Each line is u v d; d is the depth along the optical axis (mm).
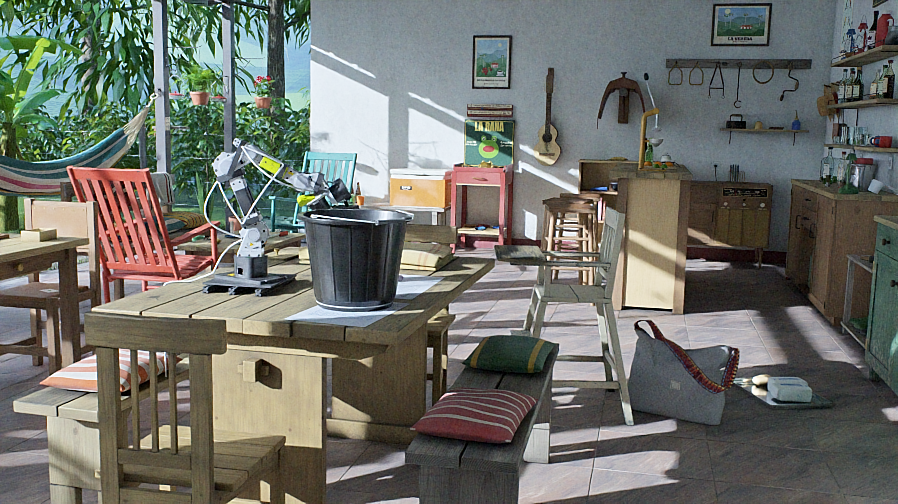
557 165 9158
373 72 9455
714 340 5518
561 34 8965
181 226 6756
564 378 4613
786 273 7628
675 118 8832
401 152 9509
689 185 6144
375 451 3530
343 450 3534
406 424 3610
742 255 8872
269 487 2549
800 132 8592
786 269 7640
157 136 8586
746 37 8572
